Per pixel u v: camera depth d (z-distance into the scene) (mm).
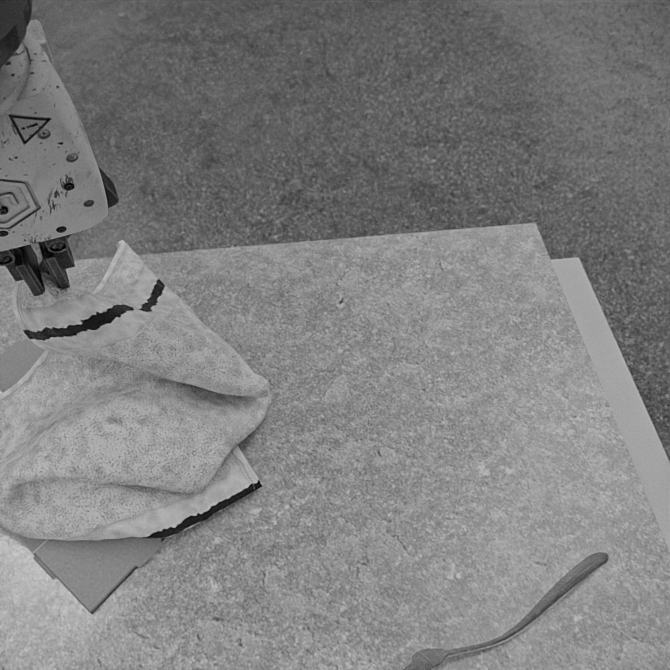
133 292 572
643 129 1911
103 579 458
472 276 633
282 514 490
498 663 427
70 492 447
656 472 510
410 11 2351
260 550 474
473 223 1682
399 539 477
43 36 326
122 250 614
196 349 484
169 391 500
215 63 2160
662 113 1957
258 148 1883
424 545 475
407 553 471
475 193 1752
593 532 479
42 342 448
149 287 586
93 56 2198
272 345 586
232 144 1896
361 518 488
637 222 1676
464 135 1906
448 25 2284
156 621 446
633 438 528
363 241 664
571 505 491
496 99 2013
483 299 615
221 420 495
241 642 437
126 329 442
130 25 2315
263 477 509
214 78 2106
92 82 2103
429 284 627
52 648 436
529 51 2177
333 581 460
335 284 629
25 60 271
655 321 1480
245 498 498
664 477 507
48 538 456
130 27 2311
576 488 499
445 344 584
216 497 483
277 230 1677
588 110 1972
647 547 471
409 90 2049
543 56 2156
